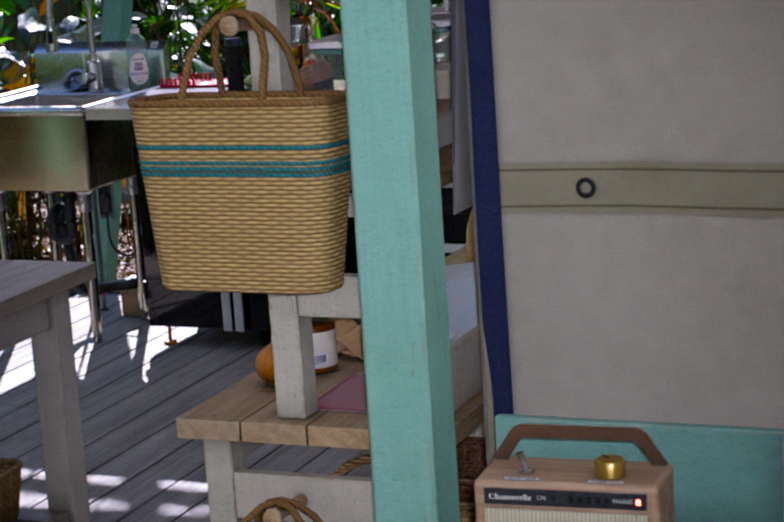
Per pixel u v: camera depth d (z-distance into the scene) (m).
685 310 2.639
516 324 2.730
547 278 2.702
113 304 7.797
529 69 2.639
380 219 2.544
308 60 6.797
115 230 8.099
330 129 2.607
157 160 2.689
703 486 2.401
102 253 8.053
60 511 4.561
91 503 5.420
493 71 2.657
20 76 9.650
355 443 2.792
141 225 6.975
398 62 2.490
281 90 2.752
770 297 2.587
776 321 2.591
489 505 2.249
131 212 7.412
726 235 2.594
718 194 2.582
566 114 2.642
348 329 3.226
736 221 2.584
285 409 2.854
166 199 2.699
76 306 7.798
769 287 2.585
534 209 2.682
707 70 2.560
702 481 2.400
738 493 2.386
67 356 4.528
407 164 2.514
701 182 2.590
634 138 2.620
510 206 2.689
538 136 2.660
